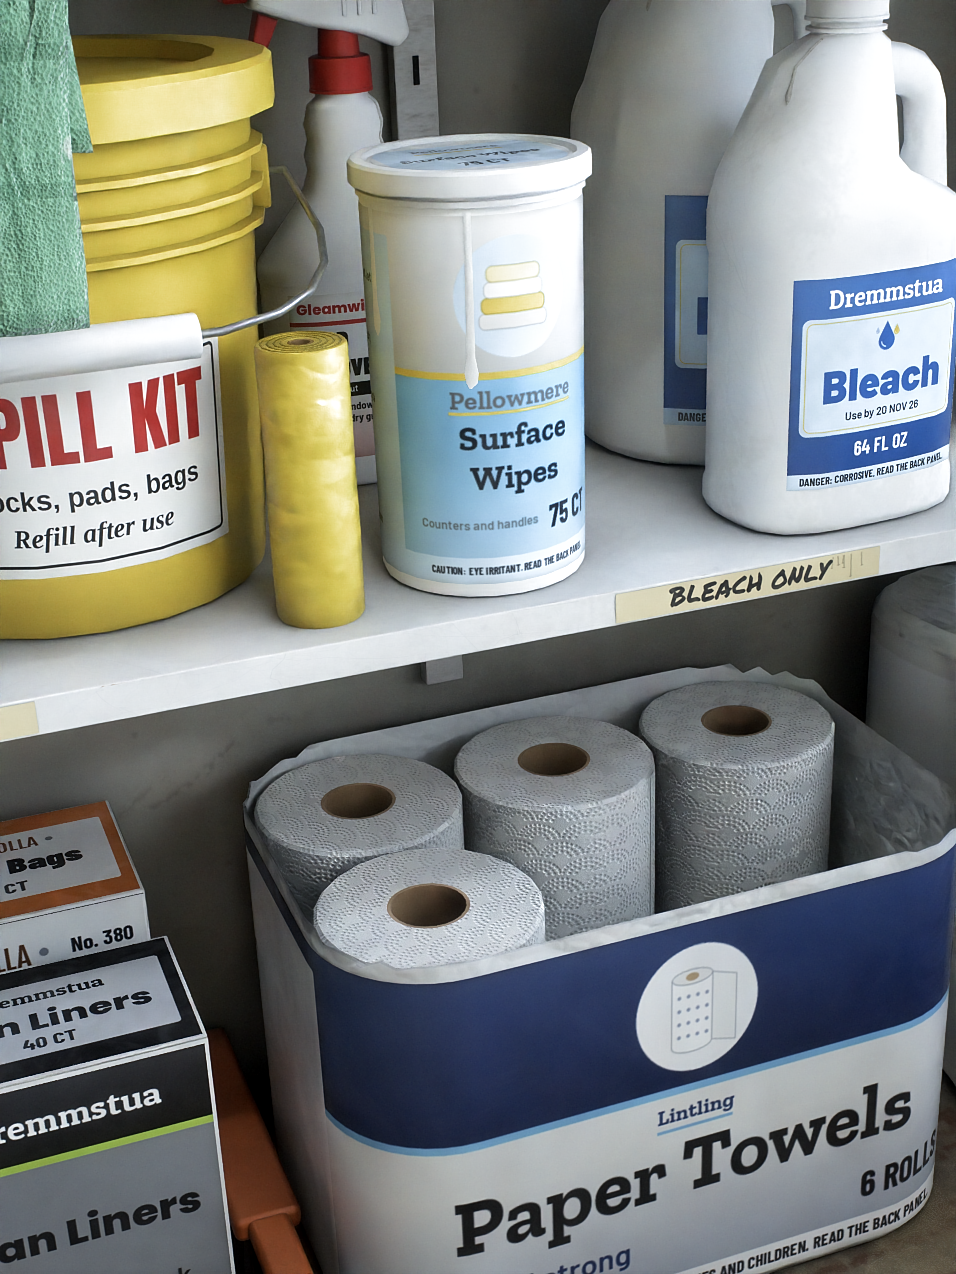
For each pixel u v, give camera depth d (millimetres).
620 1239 1040
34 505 802
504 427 826
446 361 814
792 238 854
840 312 872
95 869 1041
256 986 1247
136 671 800
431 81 1042
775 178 853
